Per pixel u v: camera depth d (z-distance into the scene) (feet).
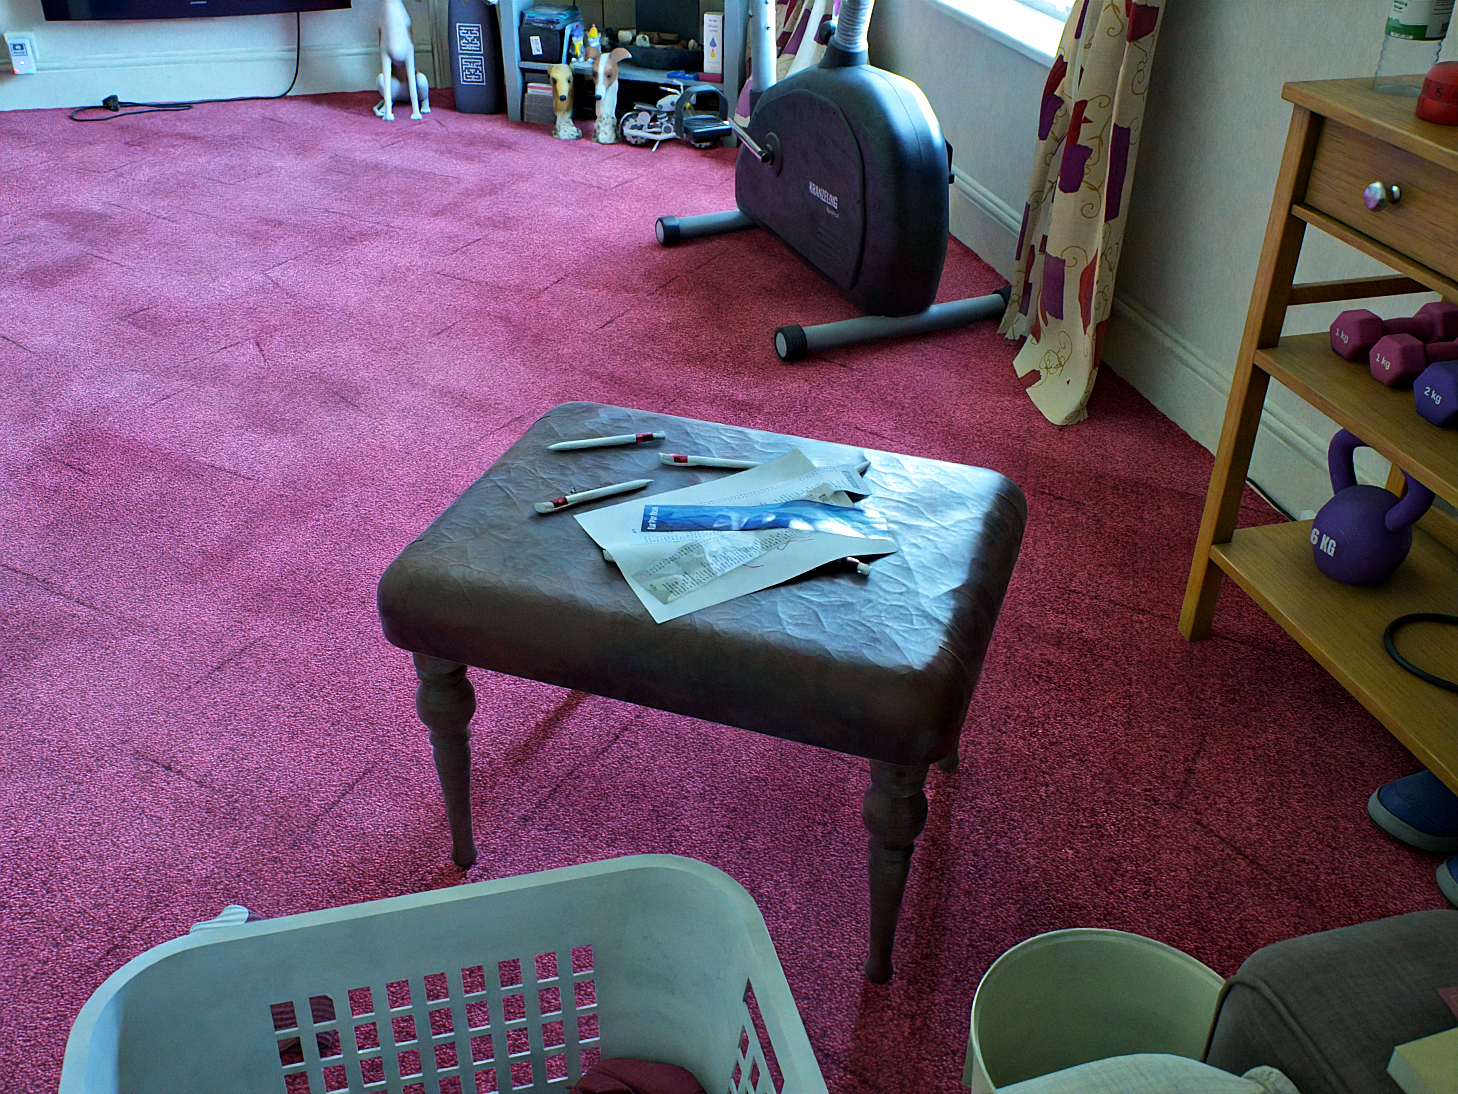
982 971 5.000
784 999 3.790
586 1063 4.656
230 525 7.594
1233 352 8.102
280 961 4.020
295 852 5.483
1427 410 5.321
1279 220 5.653
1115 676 6.493
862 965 5.020
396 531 7.553
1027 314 9.529
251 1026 4.081
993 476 5.219
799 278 10.800
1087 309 8.575
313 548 7.399
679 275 10.837
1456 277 4.844
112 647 6.632
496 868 5.417
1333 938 2.614
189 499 7.831
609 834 5.580
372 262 11.031
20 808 5.685
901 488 5.100
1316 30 7.064
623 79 14.757
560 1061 4.662
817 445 5.413
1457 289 4.809
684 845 5.531
